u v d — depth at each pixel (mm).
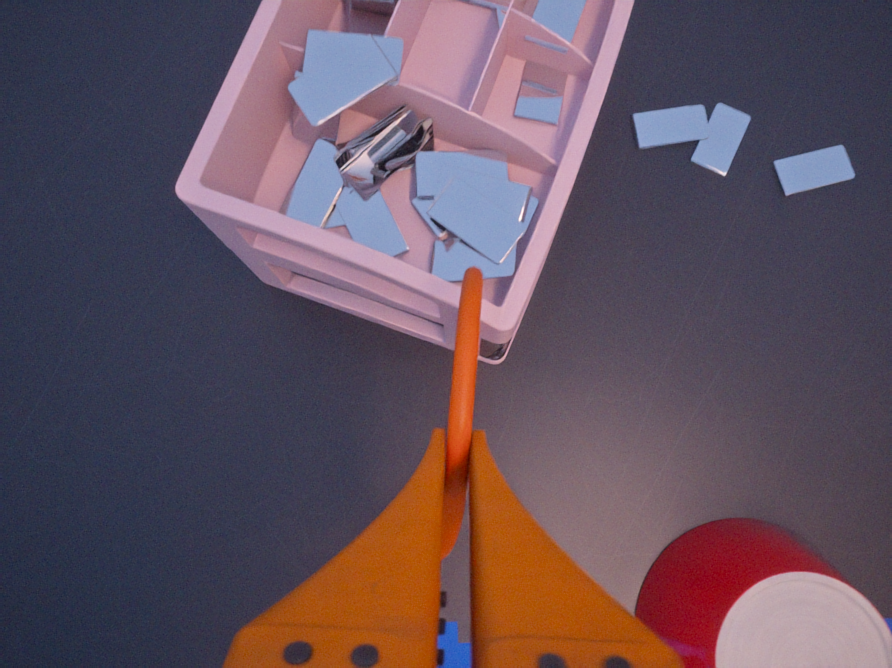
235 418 470
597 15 434
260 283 488
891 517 453
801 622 370
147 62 523
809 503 455
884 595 443
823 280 484
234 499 459
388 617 122
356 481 461
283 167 416
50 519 458
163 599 448
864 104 510
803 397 469
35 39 528
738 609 368
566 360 475
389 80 367
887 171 500
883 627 366
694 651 381
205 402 472
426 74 427
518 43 414
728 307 481
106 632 444
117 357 479
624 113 511
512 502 161
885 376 471
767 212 495
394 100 391
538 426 467
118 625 445
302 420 469
